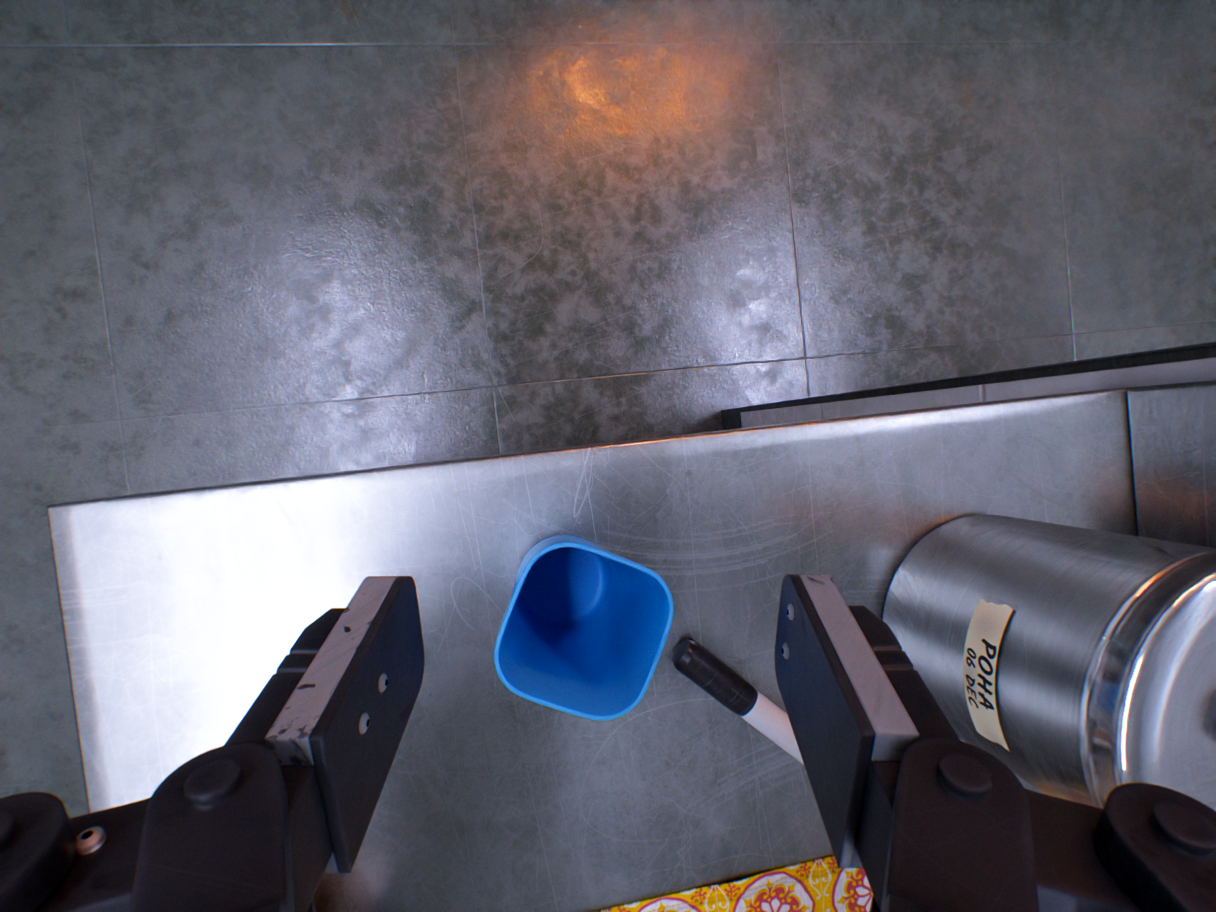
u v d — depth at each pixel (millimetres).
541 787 362
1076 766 261
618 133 1227
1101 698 247
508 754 358
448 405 1183
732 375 1274
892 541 395
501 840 358
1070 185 1394
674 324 1252
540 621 351
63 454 1079
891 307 1329
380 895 348
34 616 1077
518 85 1194
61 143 1070
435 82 1169
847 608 100
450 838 354
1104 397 418
